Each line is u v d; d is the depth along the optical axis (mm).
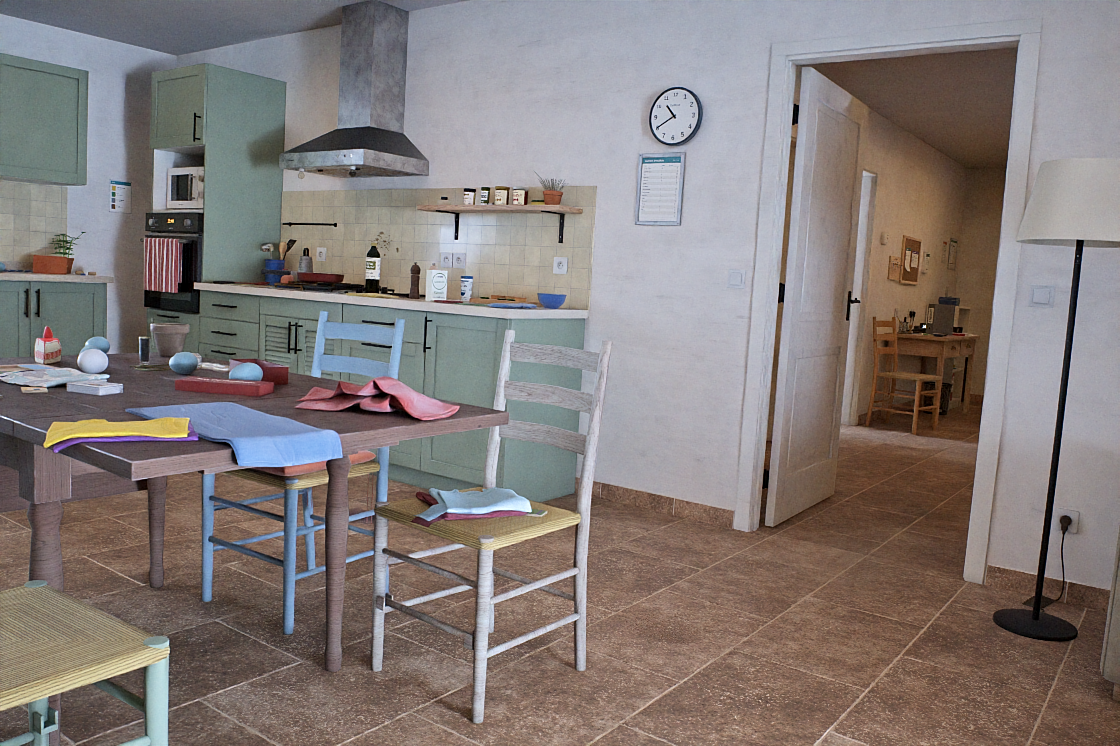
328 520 2296
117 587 2836
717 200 3967
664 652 2601
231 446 1485
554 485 4342
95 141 6020
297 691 2224
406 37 5025
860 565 3547
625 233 4256
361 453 2780
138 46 6178
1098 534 3150
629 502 4304
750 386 3906
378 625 2351
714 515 4040
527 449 4137
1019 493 3299
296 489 2527
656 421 4207
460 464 4179
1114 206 2654
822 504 4545
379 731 2056
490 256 4742
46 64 5394
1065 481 3206
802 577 3358
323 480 2614
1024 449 3282
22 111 5323
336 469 2277
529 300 4603
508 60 4620
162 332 2704
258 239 5650
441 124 4917
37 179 5432
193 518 3649
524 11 4543
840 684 2446
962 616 3025
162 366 2499
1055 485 2904
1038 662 2660
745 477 3940
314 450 1607
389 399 1906
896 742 2136
